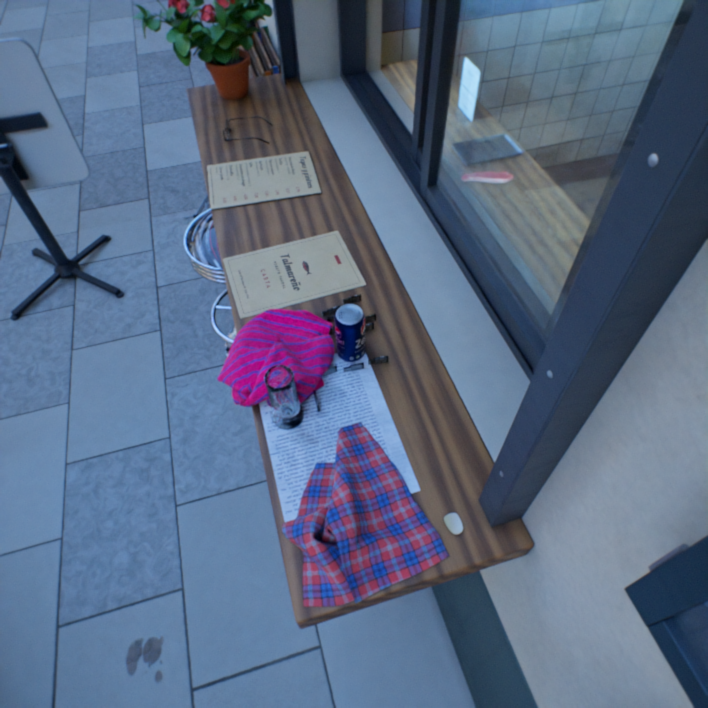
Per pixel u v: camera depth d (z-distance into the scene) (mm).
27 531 1876
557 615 817
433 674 1575
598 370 509
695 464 456
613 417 554
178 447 2072
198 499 1936
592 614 705
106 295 2609
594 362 493
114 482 1986
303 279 1213
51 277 2618
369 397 1008
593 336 459
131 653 1628
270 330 1088
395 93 1763
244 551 1814
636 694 645
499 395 1005
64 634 1666
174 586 1748
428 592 1718
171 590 1741
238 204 1391
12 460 2053
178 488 1964
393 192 1417
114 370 2317
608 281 422
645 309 443
